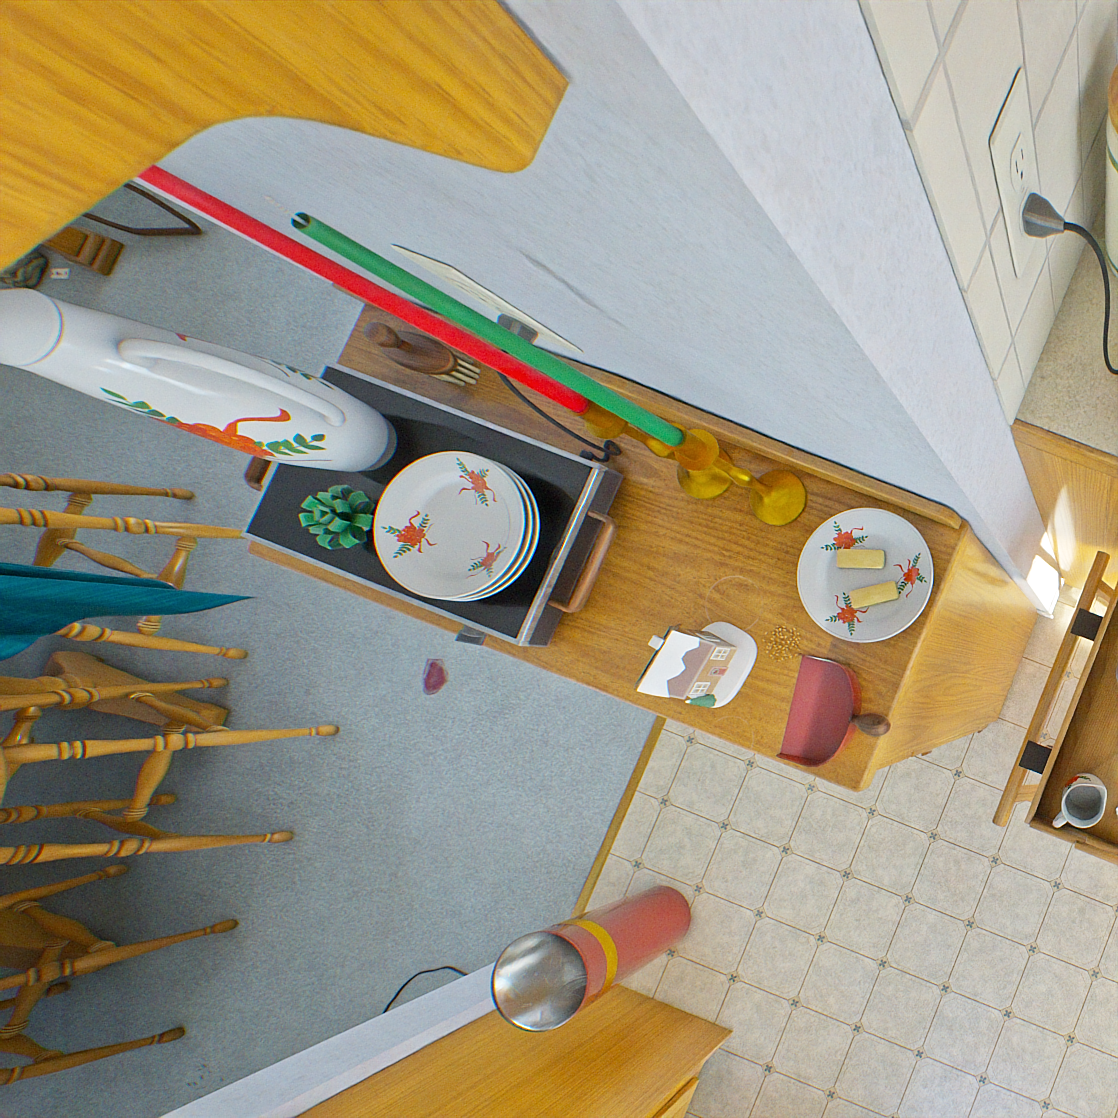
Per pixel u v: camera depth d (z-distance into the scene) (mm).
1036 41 344
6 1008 1346
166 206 1465
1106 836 748
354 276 336
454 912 1441
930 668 735
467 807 1456
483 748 1465
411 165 290
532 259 356
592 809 1455
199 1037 1425
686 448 489
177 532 1321
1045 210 400
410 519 573
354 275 336
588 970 1131
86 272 1548
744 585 638
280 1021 1426
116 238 1554
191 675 1480
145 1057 1422
